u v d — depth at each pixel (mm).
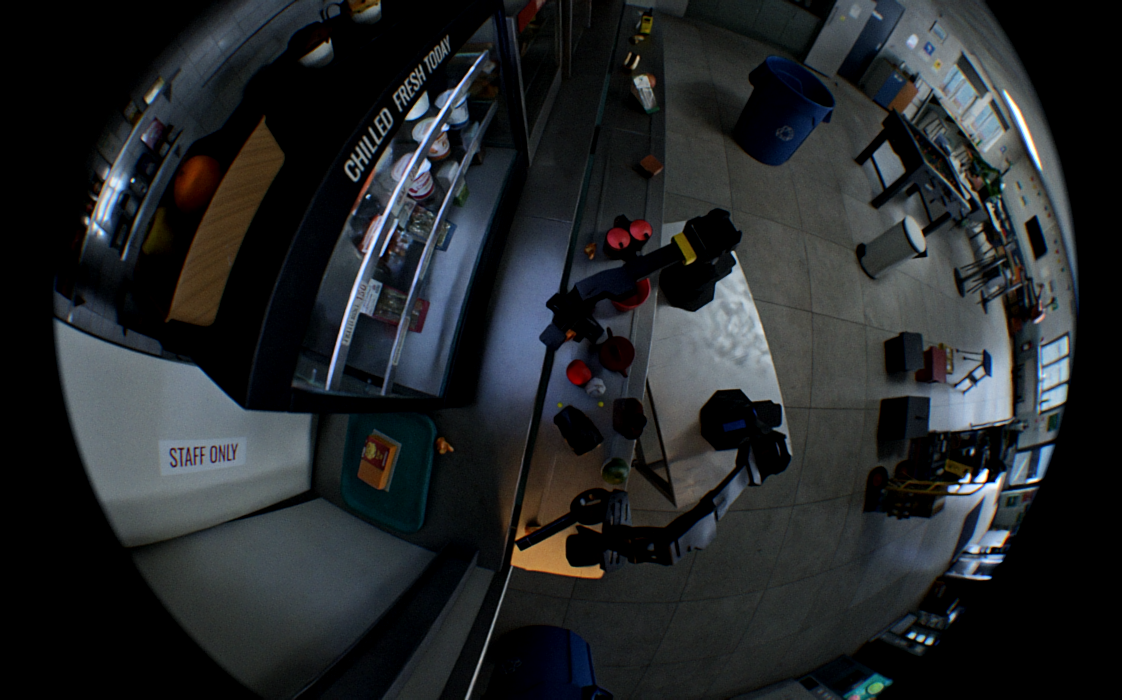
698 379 936
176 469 161
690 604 1142
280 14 872
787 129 1729
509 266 852
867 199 2121
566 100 1081
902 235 1385
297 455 571
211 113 775
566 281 1344
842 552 1123
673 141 2180
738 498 1380
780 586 1110
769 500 1358
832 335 1687
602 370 817
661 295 1027
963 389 1409
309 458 627
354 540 497
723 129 2263
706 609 1115
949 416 1346
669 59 2624
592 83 1124
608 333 836
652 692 810
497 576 560
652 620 1114
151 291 118
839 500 1292
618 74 1234
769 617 1010
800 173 2148
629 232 860
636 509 1390
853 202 2088
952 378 1478
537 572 1258
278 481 471
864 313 1737
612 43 1258
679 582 1211
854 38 2044
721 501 395
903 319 1714
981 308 1732
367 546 499
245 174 167
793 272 1835
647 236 846
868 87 2906
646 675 905
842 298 1776
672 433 882
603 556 379
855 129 2522
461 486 663
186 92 511
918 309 1743
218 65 647
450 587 455
